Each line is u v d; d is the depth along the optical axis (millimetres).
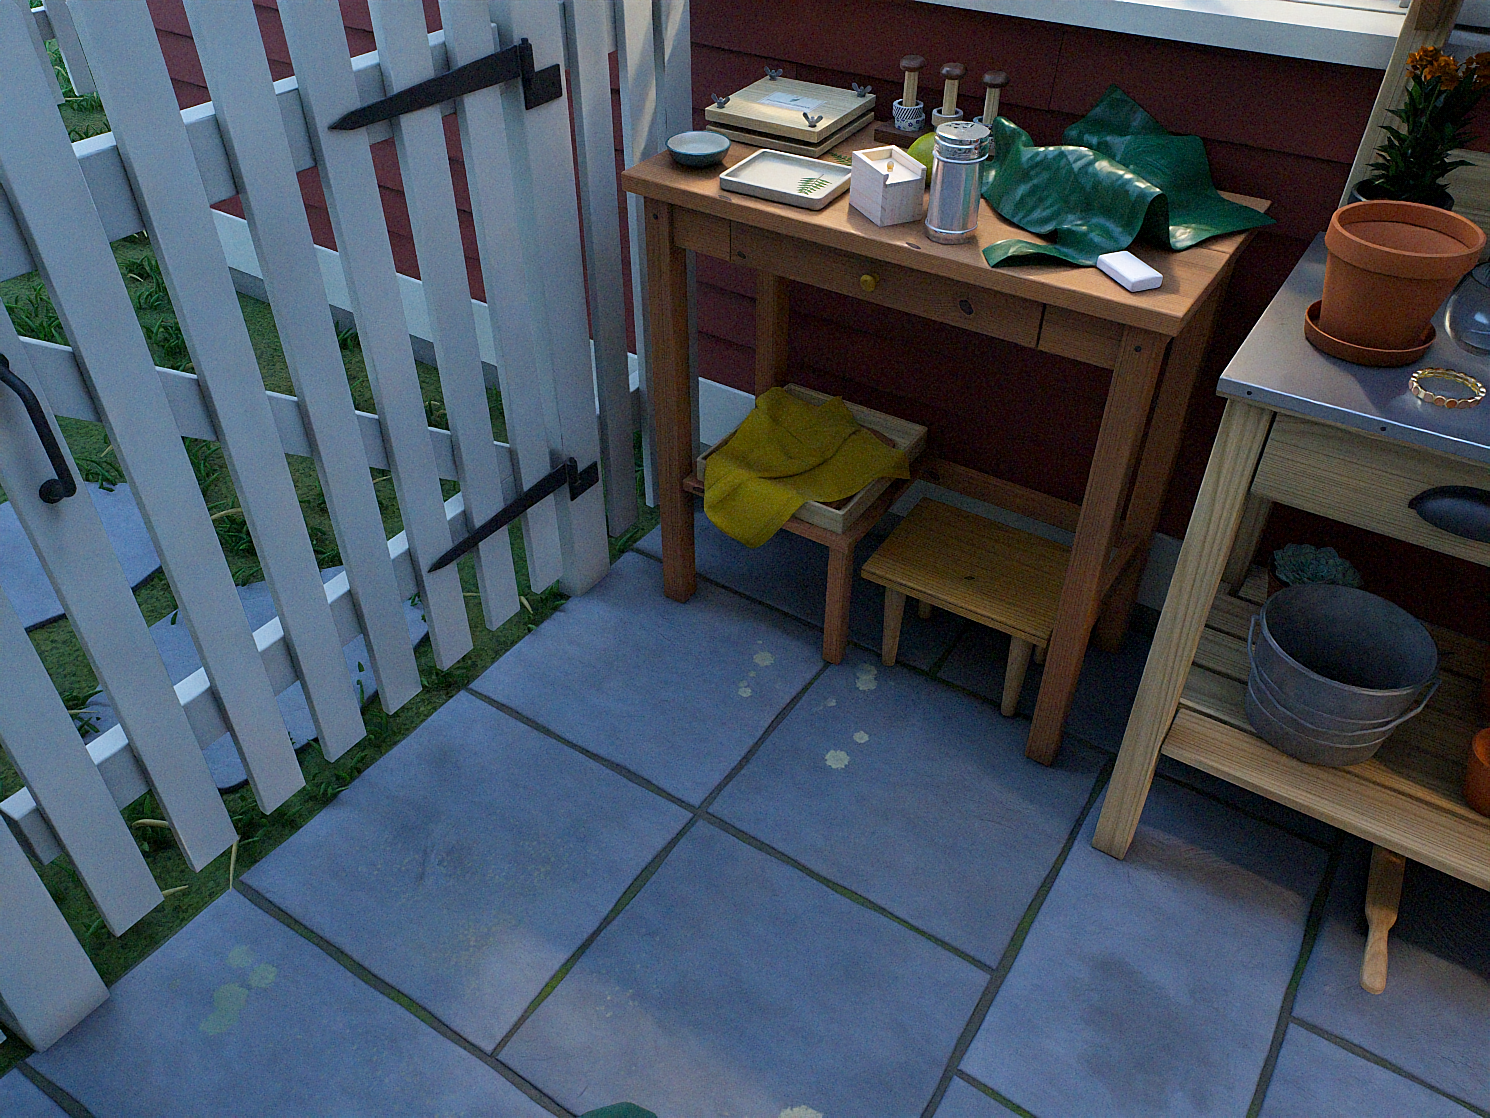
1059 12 1495
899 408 2031
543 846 1638
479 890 1582
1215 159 1535
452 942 1520
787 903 1567
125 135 1106
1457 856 1349
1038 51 1586
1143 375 1334
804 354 2078
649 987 1471
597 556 2056
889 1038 1421
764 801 1701
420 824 1667
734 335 2145
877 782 1729
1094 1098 1367
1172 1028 1435
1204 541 1284
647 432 2059
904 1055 1404
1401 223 1190
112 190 1132
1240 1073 1393
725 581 2090
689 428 1844
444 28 1391
